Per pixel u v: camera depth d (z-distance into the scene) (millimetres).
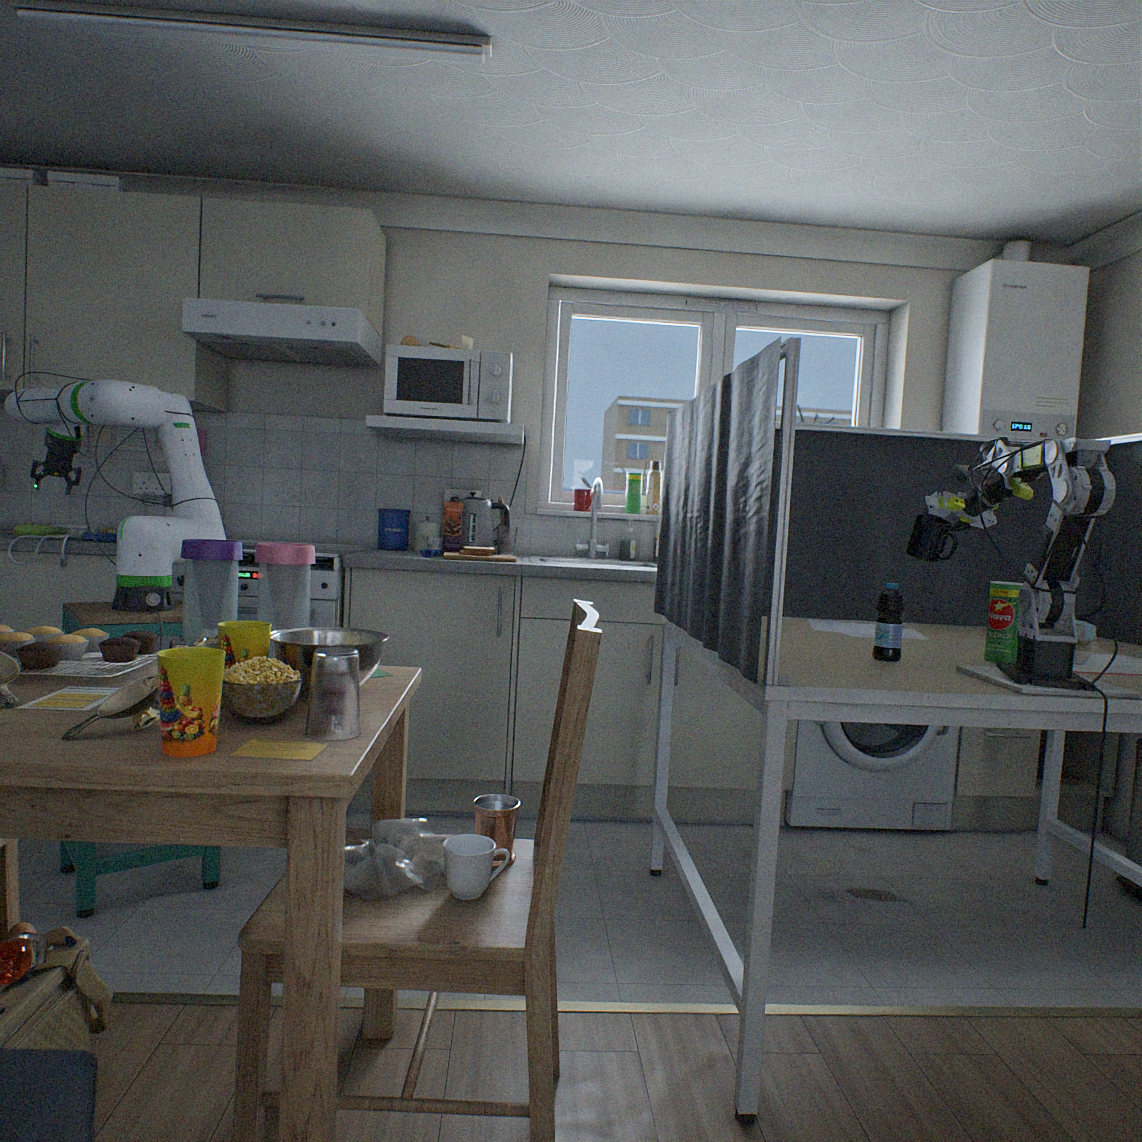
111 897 2146
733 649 1564
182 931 1998
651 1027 1721
